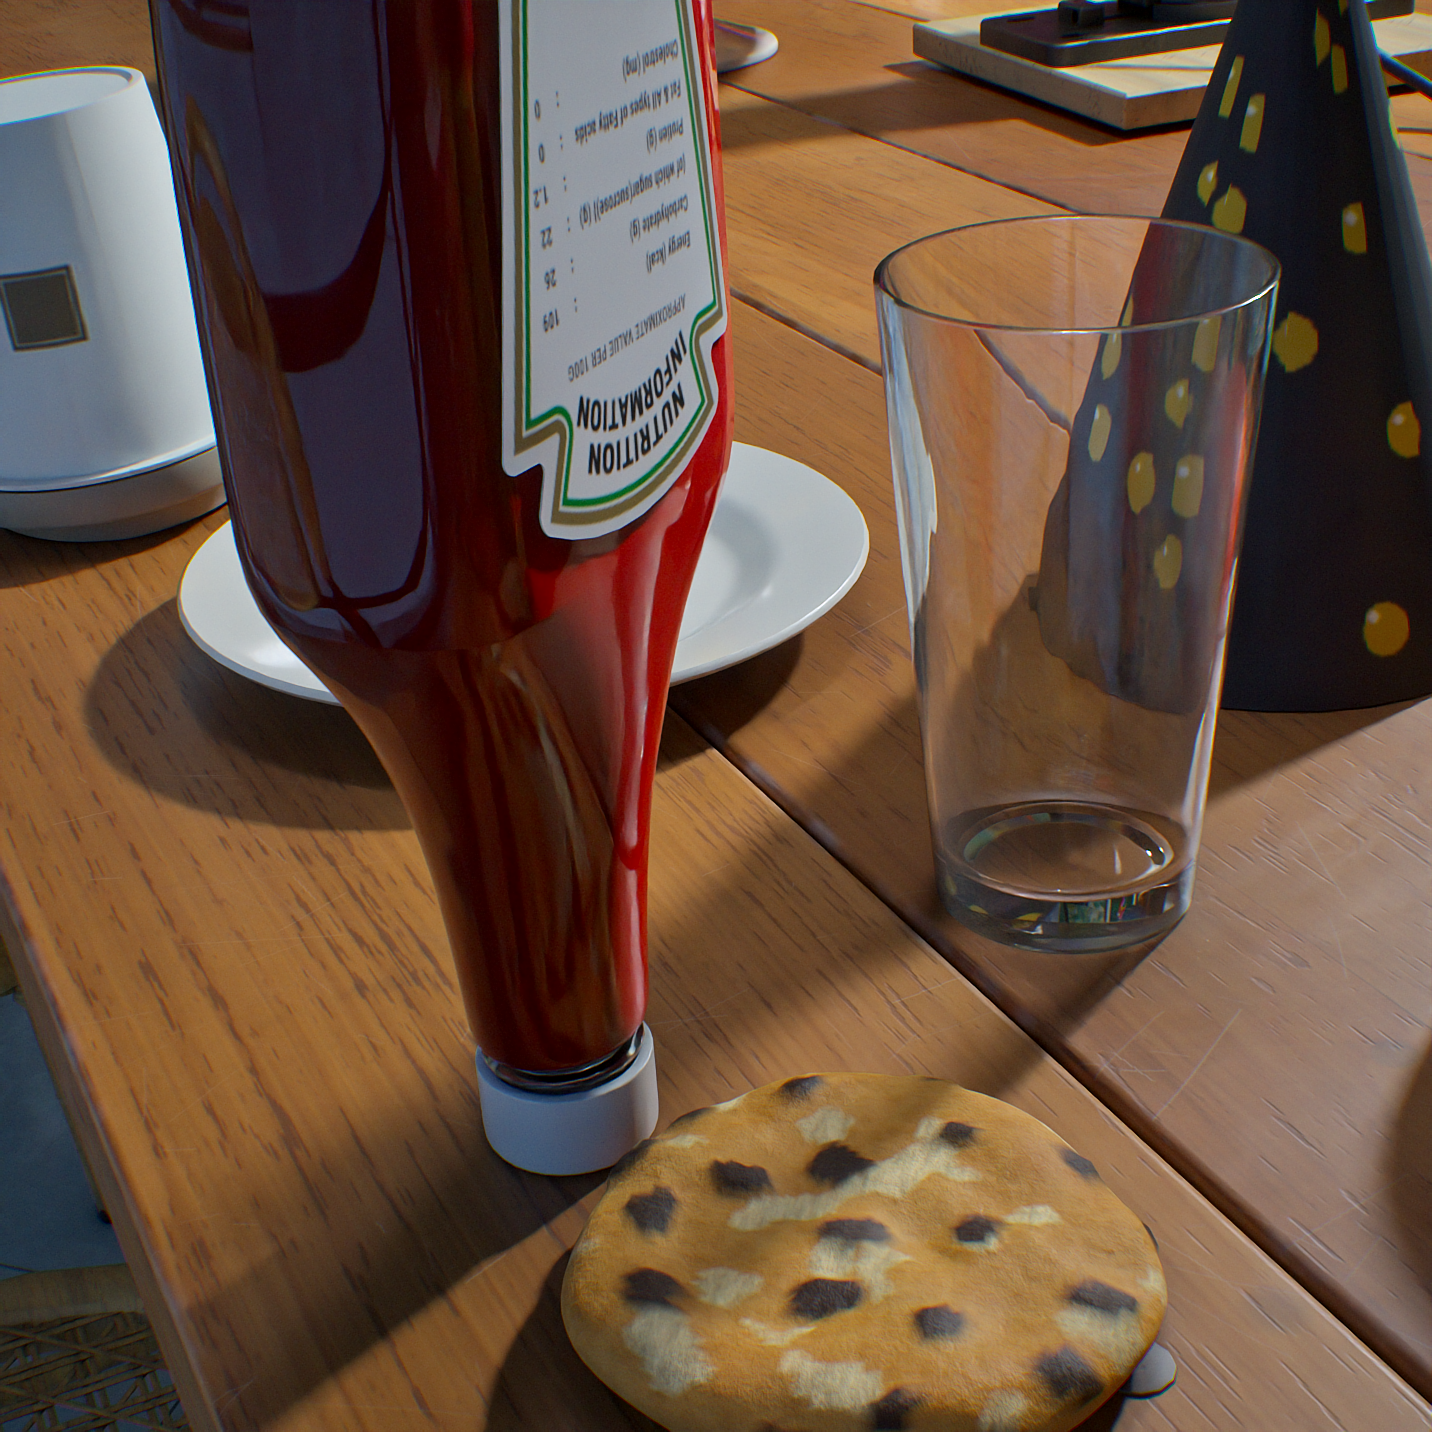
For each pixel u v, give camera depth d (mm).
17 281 572
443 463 270
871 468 620
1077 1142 356
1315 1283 326
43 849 461
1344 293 463
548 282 275
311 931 426
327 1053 391
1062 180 877
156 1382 747
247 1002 406
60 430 588
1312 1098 362
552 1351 322
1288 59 455
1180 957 400
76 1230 1510
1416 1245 330
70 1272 788
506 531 279
